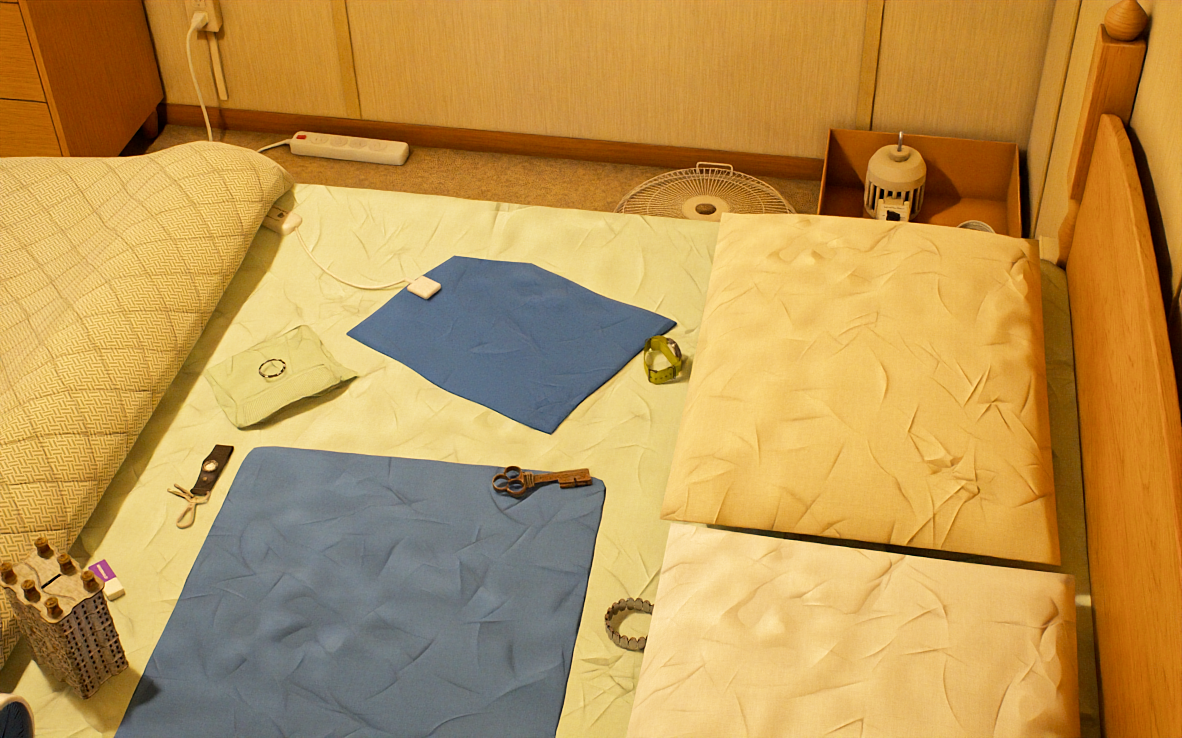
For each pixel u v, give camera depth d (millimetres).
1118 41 2085
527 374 2199
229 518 1994
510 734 1727
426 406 2155
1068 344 2192
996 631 1669
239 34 3648
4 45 3204
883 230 2246
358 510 2000
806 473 1875
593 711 1751
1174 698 1366
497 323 2289
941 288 2115
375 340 2262
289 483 2041
